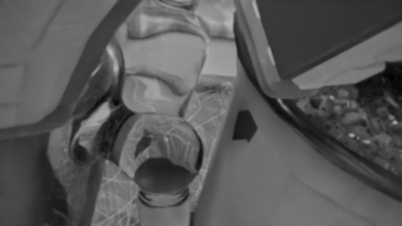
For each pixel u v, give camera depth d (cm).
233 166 15.9
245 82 13.9
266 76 8.5
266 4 8.3
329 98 12.8
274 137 13.1
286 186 13.6
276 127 12.8
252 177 14.7
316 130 11.5
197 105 27.0
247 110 14.7
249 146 14.7
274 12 8.2
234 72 36.7
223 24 33.1
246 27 8.8
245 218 15.8
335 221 13.2
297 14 7.8
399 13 6.5
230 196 16.3
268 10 8.3
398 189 10.9
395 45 7.4
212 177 17.9
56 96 5.5
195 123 25.9
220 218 17.2
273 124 12.9
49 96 5.3
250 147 14.7
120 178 21.8
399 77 15.2
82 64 5.0
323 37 7.5
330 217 13.2
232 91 16.2
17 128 6.0
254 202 15.1
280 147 13.0
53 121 6.2
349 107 12.8
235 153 15.7
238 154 15.5
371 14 6.8
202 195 19.3
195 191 22.5
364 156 11.9
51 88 5.1
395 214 11.9
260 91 12.4
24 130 6.1
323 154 11.4
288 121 11.8
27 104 5.3
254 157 14.4
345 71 8.2
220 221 17.3
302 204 13.5
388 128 13.3
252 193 15.0
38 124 6.1
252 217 15.4
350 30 7.1
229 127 16.1
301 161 12.5
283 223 14.4
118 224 20.1
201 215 19.4
